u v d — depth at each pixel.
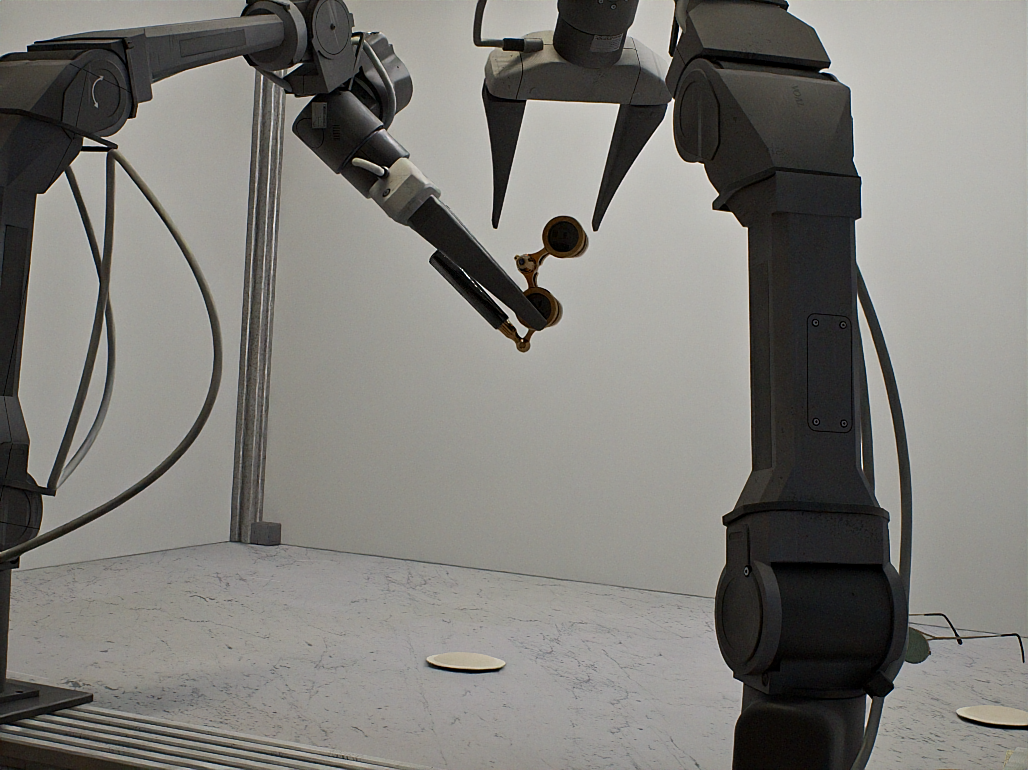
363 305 2.331
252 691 1.471
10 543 1.205
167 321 2.233
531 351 2.232
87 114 1.235
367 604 1.941
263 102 2.364
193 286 2.276
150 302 2.201
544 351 2.225
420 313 2.296
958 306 2.014
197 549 2.288
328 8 1.463
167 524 2.262
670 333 2.156
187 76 2.235
